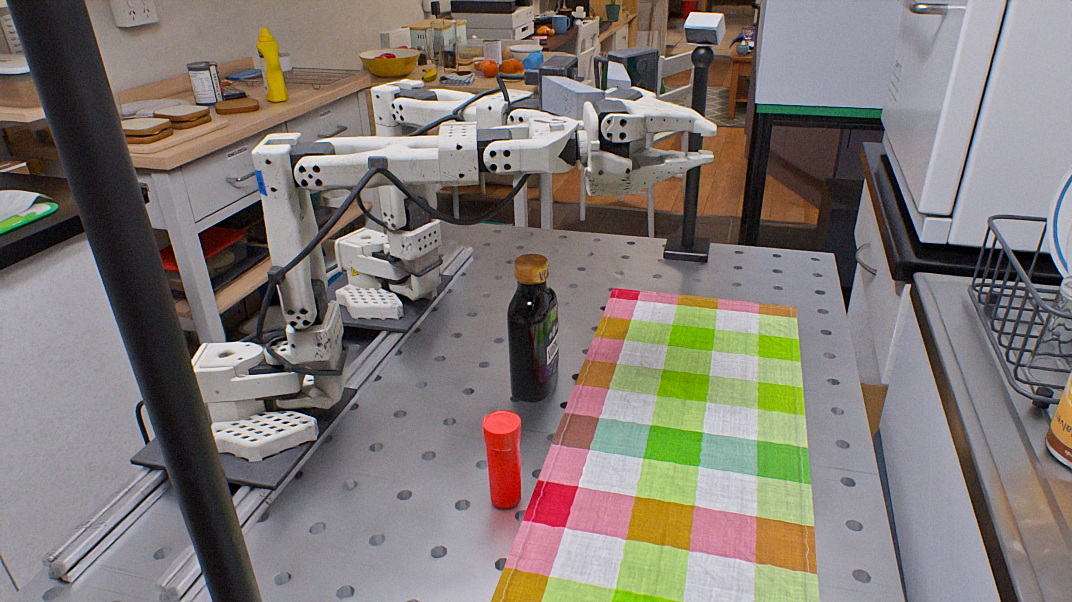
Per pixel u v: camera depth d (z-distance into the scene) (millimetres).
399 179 526
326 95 2109
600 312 865
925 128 1062
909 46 1272
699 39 874
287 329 582
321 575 526
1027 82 928
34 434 1209
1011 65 924
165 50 2090
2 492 1167
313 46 2756
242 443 591
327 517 576
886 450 1066
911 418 942
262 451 594
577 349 792
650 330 824
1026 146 961
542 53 3060
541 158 527
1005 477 655
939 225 1042
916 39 1216
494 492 576
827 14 1650
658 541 549
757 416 682
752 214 1925
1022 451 686
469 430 671
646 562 531
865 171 1458
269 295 545
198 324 1793
